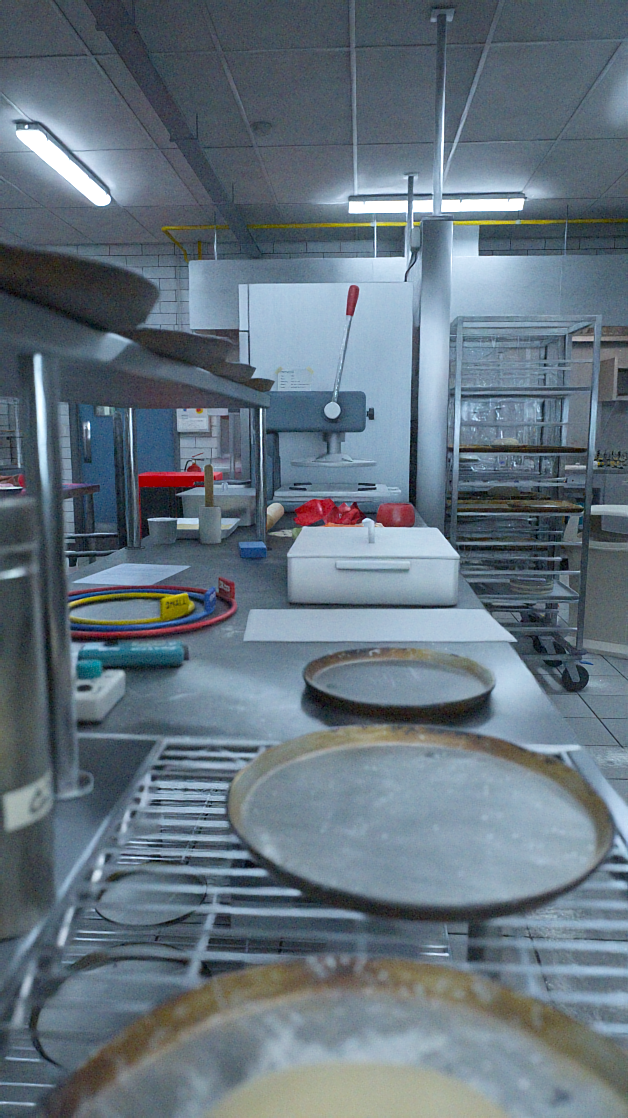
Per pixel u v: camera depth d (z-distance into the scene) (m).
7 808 0.458
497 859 0.553
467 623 1.233
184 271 7.154
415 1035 0.391
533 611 3.998
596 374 3.397
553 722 0.821
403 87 3.907
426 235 3.295
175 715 0.841
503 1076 0.367
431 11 3.200
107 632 1.150
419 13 3.215
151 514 5.911
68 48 3.513
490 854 0.559
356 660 1.030
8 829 0.460
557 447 3.514
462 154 4.849
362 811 0.622
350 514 2.496
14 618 0.448
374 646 1.112
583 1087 0.360
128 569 1.731
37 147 4.459
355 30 3.352
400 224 6.060
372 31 3.360
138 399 1.441
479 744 0.738
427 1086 0.329
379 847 0.568
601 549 4.179
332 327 3.409
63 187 5.511
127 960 1.403
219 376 1.281
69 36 3.406
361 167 5.089
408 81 3.841
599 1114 0.346
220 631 1.195
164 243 7.114
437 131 3.258
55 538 0.625
